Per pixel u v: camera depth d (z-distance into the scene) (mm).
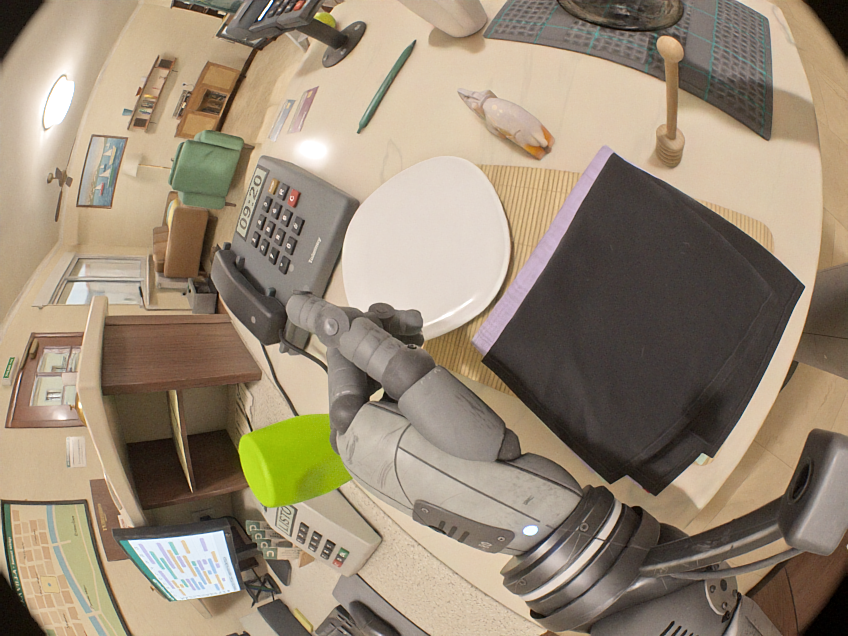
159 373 330
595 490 99
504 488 93
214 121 3266
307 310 127
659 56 123
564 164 190
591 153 177
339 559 303
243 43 2712
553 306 182
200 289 2678
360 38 330
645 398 148
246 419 522
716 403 121
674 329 138
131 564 522
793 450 349
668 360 140
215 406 589
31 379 717
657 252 144
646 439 147
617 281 160
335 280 337
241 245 383
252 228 367
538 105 196
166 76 2314
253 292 332
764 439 449
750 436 107
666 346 141
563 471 102
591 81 167
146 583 498
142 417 437
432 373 113
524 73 199
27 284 1120
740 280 109
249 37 272
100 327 297
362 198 312
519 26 191
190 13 1921
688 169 135
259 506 358
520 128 176
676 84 76
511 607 204
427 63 259
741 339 110
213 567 414
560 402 187
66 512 419
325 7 1756
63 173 1358
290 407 397
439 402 106
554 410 189
